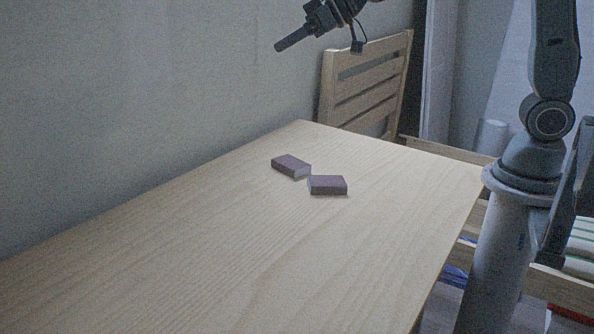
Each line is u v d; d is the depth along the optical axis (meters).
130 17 1.025
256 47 1.471
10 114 0.852
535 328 1.848
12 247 0.927
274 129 1.710
